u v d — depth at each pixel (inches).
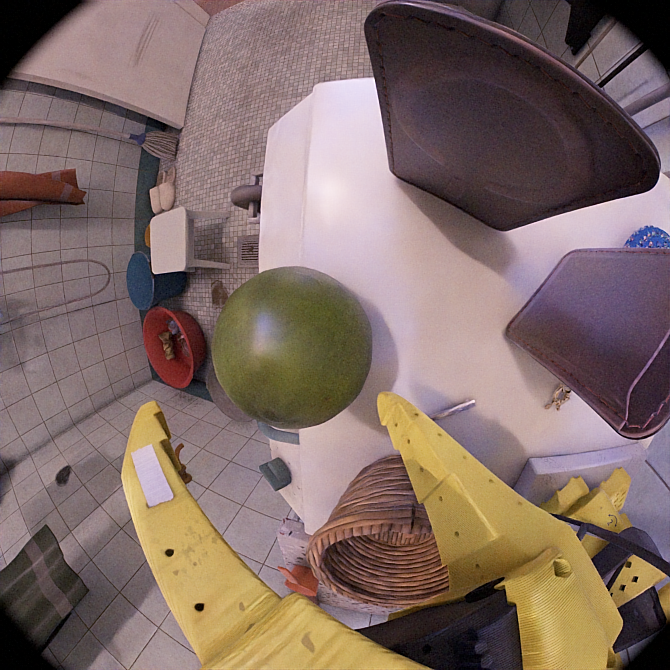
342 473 6.89
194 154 34.16
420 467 2.36
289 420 3.16
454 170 2.59
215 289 42.50
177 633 8.06
